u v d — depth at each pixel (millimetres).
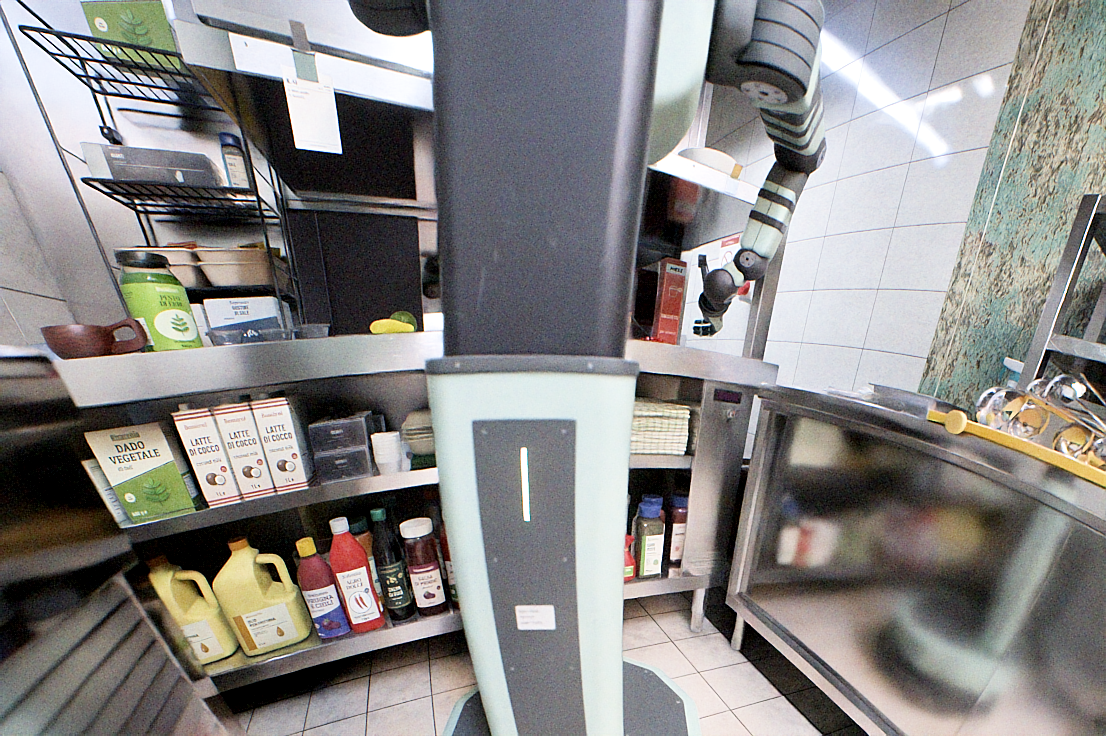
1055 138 602
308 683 1063
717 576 1454
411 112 351
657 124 256
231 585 661
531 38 139
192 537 821
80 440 438
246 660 764
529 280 267
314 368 506
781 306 1625
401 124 374
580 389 339
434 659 1250
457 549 418
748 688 1407
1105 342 785
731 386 1020
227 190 381
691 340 2248
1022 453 575
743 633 1520
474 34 130
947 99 715
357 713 1025
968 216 876
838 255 1289
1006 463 602
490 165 194
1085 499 522
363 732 984
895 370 1340
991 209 818
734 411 1059
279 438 556
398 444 725
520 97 165
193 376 390
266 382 469
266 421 523
